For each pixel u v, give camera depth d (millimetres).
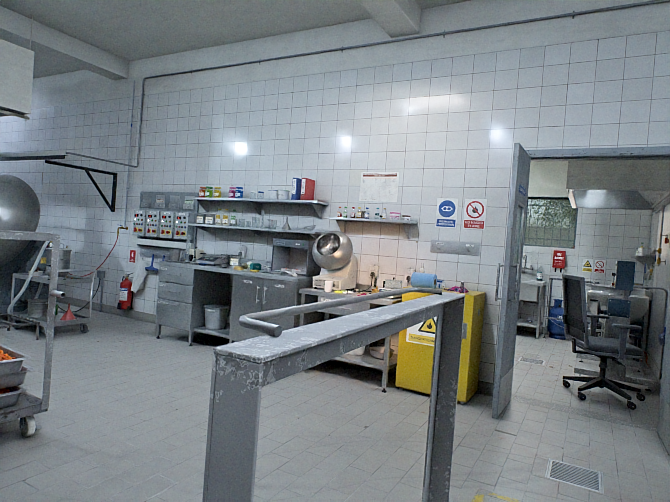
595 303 5238
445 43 4451
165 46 5987
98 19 5346
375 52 4799
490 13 4257
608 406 4141
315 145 5118
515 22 4122
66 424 2935
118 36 5783
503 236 4159
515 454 2994
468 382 3872
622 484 2696
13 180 5535
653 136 3642
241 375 302
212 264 5286
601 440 3338
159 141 6298
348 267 4569
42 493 2175
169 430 2961
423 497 835
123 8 5029
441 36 4471
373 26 4816
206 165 5881
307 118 5175
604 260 7421
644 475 2834
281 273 4873
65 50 5840
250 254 5516
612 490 2617
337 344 475
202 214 5681
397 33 4602
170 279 5304
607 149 3785
